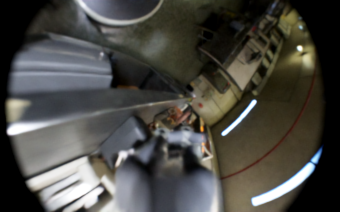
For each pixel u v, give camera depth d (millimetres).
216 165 997
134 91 116
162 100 174
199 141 80
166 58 1066
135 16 131
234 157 828
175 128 160
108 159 72
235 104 2745
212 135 2960
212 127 3676
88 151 51
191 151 79
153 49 726
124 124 97
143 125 117
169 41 721
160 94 195
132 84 803
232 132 1723
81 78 83
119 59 396
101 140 74
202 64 2581
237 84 854
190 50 1201
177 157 104
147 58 817
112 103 64
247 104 1656
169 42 741
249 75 602
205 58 2157
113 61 201
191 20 409
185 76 2513
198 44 1089
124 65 491
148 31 420
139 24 287
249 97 1674
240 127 1444
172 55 1077
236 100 2679
